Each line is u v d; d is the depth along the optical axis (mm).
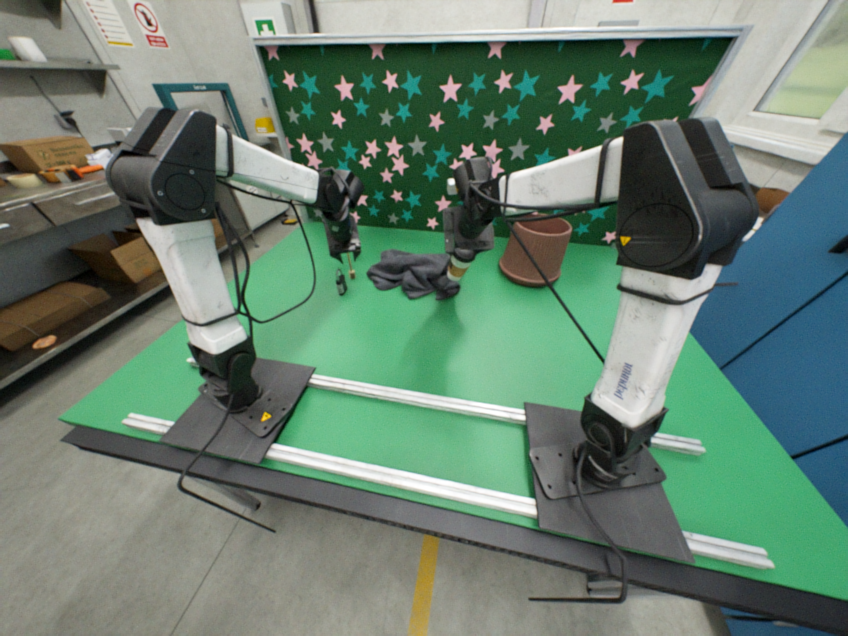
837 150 697
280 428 470
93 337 1780
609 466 342
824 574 348
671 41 666
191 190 301
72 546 985
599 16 1790
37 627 839
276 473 439
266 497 1101
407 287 784
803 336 707
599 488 390
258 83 2509
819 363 668
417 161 958
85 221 2009
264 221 2957
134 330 1830
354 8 1977
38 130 1738
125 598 886
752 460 453
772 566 340
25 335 1474
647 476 402
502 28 1875
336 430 490
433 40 730
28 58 1576
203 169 305
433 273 782
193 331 389
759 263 843
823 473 631
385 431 489
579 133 820
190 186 299
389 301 775
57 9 1678
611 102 760
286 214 3334
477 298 786
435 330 686
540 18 1854
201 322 374
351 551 975
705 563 356
